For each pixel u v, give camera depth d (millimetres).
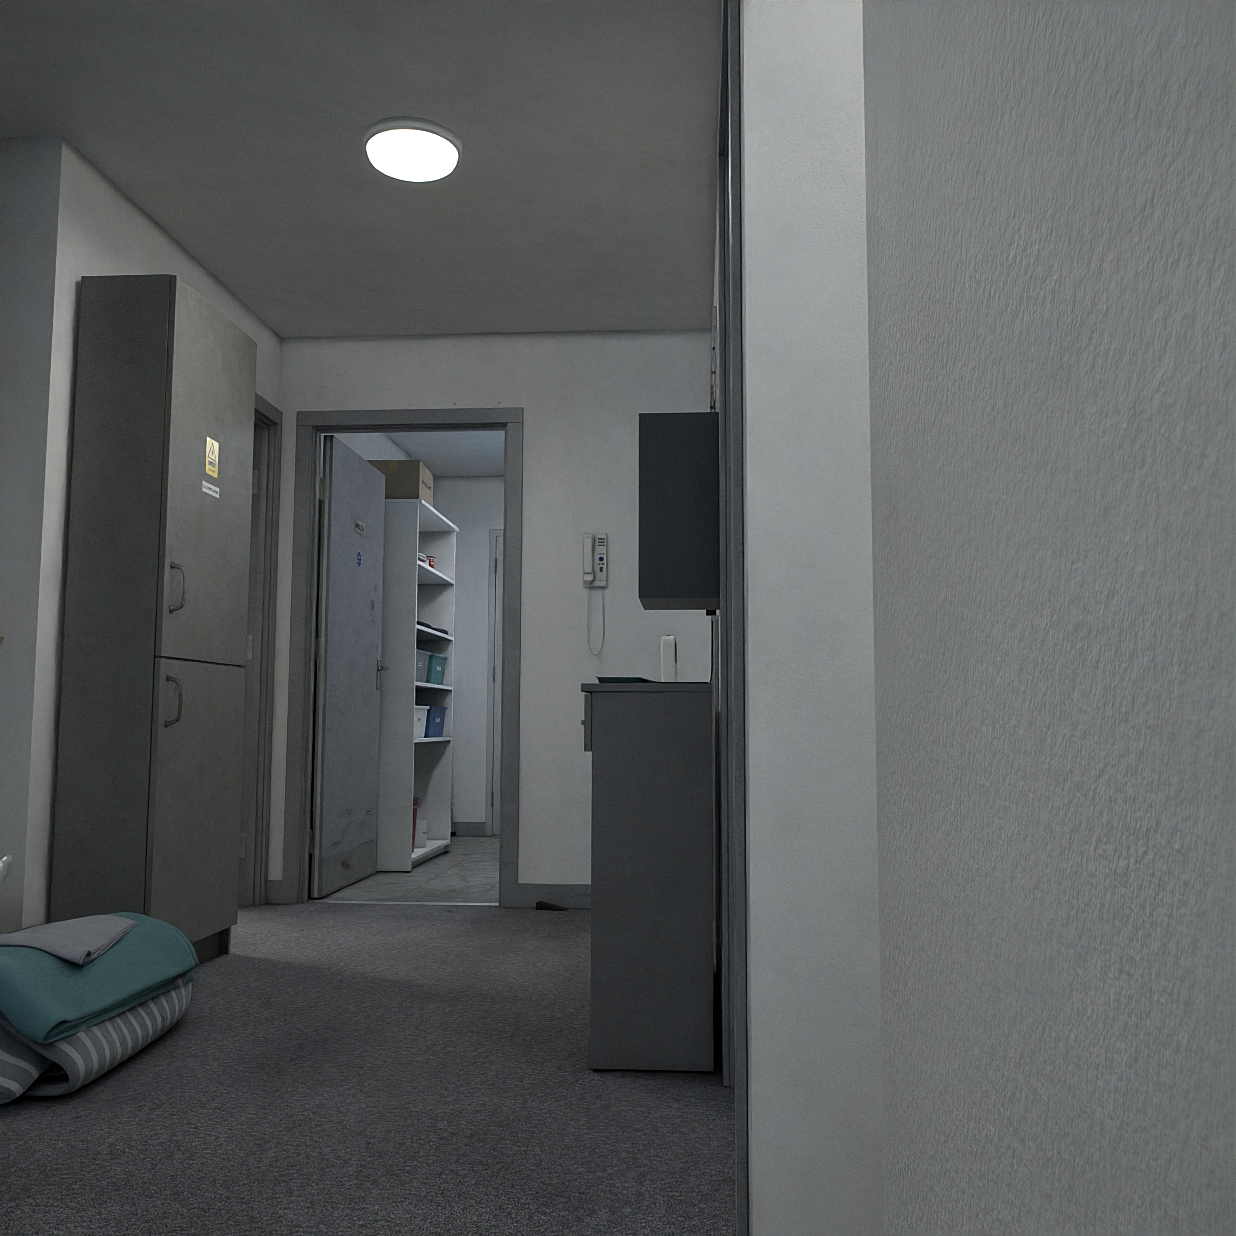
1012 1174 221
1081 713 180
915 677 318
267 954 3649
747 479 1418
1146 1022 154
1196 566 138
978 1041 248
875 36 385
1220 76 131
